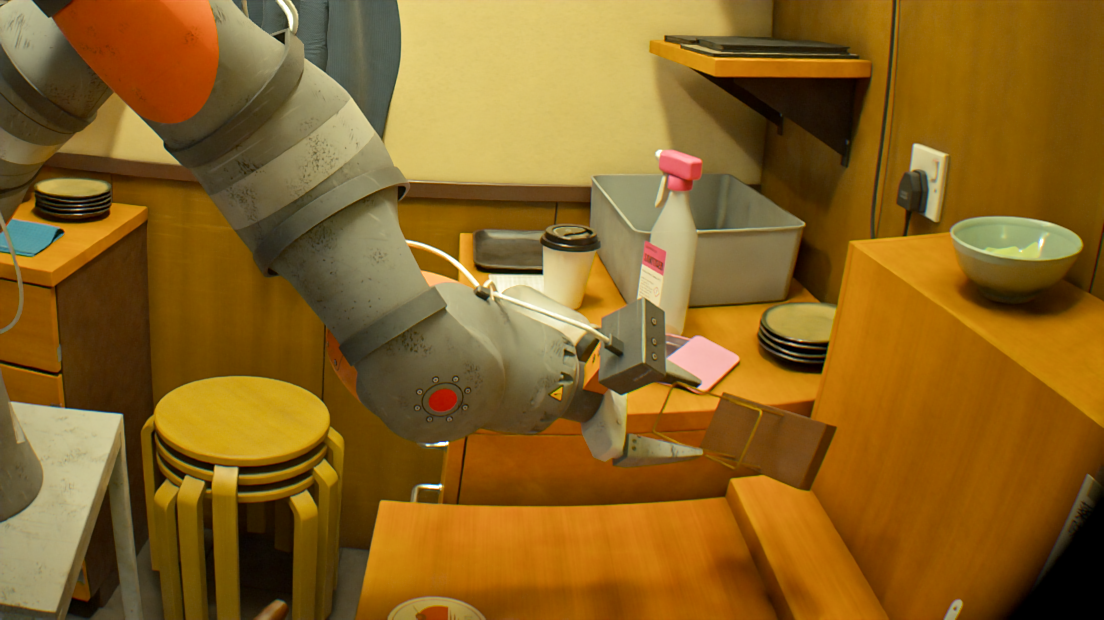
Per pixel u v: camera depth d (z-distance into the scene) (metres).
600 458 0.599
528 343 0.611
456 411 0.551
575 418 0.621
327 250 0.578
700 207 1.479
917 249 0.686
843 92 1.102
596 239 1.157
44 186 1.621
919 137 0.873
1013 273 0.477
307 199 0.586
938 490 0.450
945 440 0.466
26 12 0.684
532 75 1.576
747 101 1.417
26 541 0.712
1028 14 0.636
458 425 0.556
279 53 0.606
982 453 0.406
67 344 1.321
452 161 1.605
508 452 0.845
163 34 0.557
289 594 1.470
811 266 1.181
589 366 0.619
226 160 0.591
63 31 0.576
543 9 1.571
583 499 0.829
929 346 0.537
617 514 0.762
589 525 0.748
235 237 1.685
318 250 0.580
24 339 1.288
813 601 0.504
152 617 1.353
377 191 0.594
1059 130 0.563
